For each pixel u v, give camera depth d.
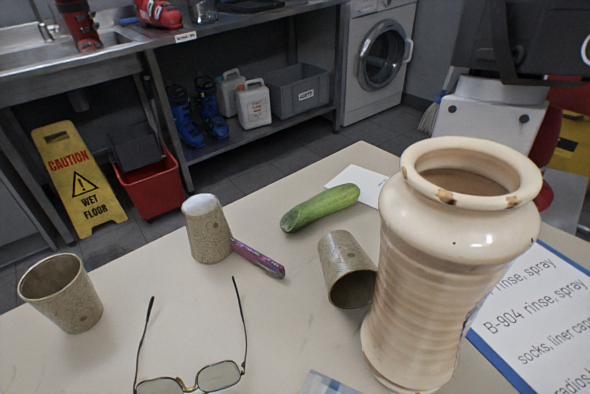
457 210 0.213
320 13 2.176
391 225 0.246
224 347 0.438
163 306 0.499
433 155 0.264
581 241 0.516
